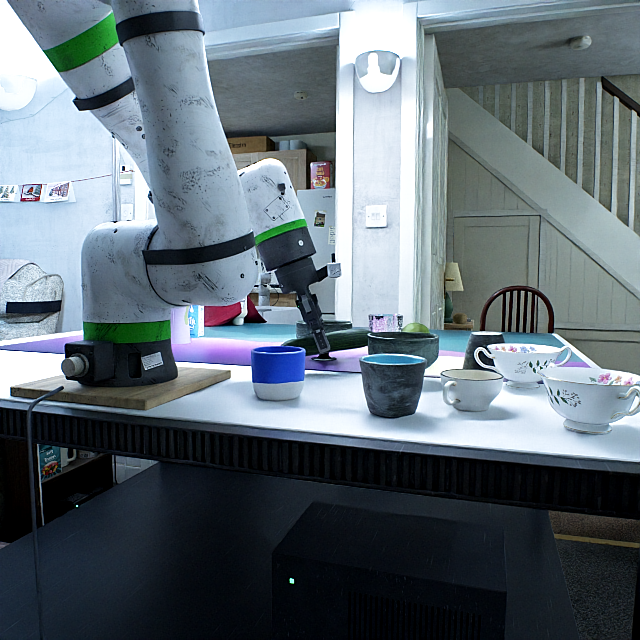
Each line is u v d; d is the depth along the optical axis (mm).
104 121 794
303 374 774
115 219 1826
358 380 918
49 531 1544
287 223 921
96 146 2433
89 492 2134
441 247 2728
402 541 1028
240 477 2001
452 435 597
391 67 1950
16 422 716
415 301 2051
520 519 1651
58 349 1260
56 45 696
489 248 3777
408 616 910
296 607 975
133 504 1746
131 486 1898
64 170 2497
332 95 3953
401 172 2015
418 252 2076
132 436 656
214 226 670
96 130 2428
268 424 639
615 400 571
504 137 3688
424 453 544
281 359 742
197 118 640
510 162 3688
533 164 3644
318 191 4390
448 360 1132
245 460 608
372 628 932
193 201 655
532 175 3651
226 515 1676
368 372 666
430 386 870
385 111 2031
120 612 1171
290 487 1909
